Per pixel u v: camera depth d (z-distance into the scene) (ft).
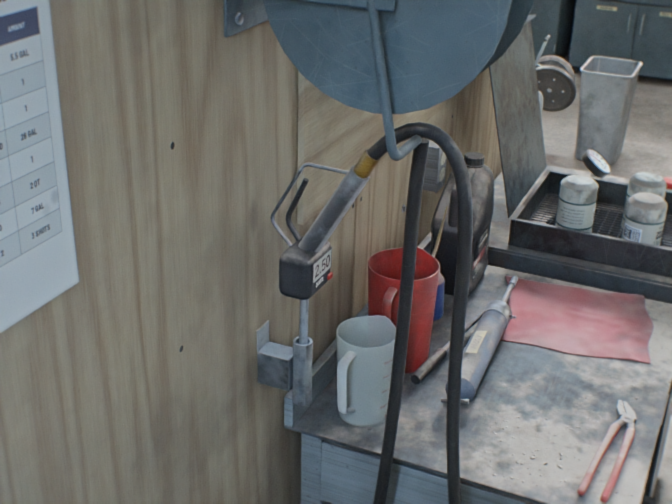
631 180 8.038
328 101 5.403
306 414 5.924
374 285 6.145
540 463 5.549
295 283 4.918
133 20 3.687
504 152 7.710
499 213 8.506
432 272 6.344
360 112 5.875
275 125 4.964
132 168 3.876
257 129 4.792
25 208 3.332
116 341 4.019
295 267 4.881
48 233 3.470
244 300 5.040
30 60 3.210
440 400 6.088
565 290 7.428
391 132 4.154
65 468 3.865
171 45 3.955
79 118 3.508
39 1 3.194
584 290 7.431
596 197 7.944
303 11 4.208
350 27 4.146
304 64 4.305
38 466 3.699
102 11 3.507
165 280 4.279
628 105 18.183
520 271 7.868
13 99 3.173
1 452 3.481
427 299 6.140
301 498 6.140
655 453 7.996
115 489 4.244
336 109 5.528
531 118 8.420
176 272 4.352
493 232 8.148
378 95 4.214
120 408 4.150
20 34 3.144
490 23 3.888
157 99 3.940
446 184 7.297
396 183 6.902
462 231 4.564
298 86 5.103
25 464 3.623
